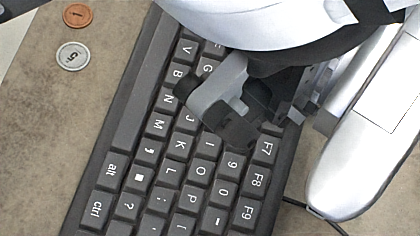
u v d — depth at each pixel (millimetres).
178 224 648
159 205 654
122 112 694
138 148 681
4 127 697
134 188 660
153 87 697
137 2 753
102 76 722
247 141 422
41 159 688
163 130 681
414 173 704
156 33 719
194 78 385
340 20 283
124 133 679
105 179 662
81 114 706
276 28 279
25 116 702
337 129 444
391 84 437
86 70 723
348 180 445
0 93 709
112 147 676
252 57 364
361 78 441
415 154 711
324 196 448
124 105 697
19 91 711
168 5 270
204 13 264
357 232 680
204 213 658
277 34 285
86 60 725
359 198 444
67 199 675
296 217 681
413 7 439
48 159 688
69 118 704
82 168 687
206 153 674
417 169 705
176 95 386
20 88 712
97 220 648
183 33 720
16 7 232
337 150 445
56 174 683
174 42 721
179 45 714
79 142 696
